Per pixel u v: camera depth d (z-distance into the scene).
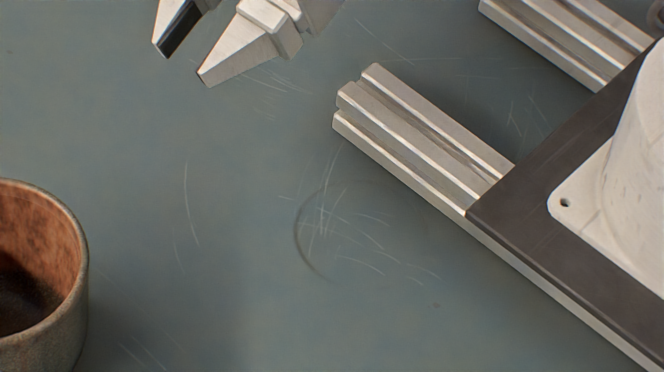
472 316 0.763
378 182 0.805
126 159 0.799
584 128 0.792
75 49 0.838
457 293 0.770
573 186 0.763
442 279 0.774
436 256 0.782
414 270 0.776
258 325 0.748
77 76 0.827
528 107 0.845
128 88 0.826
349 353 0.744
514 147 0.828
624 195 0.726
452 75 0.853
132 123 0.813
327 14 0.719
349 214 0.792
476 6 0.885
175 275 0.760
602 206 0.754
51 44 0.839
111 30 0.849
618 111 0.801
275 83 0.838
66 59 0.834
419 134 0.787
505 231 0.750
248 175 0.800
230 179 0.798
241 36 0.695
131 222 0.776
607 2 0.897
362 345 0.747
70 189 0.784
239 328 0.746
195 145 0.808
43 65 0.830
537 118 0.841
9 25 0.844
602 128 0.793
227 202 0.789
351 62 0.852
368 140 0.806
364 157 0.814
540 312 0.768
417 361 0.745
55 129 0.805
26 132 0.803
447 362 0.746
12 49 0.834
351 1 0.878
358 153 0.815
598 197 0.760
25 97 0.816
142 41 0.846
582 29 0.841
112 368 0.727
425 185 0.793
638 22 0.890
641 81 0.713
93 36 0.845
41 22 0.847
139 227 0.775
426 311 0.762
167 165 0.799
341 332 0.751
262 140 0.814
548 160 0.778
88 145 0.802
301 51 0.853
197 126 0.816
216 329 0.745
